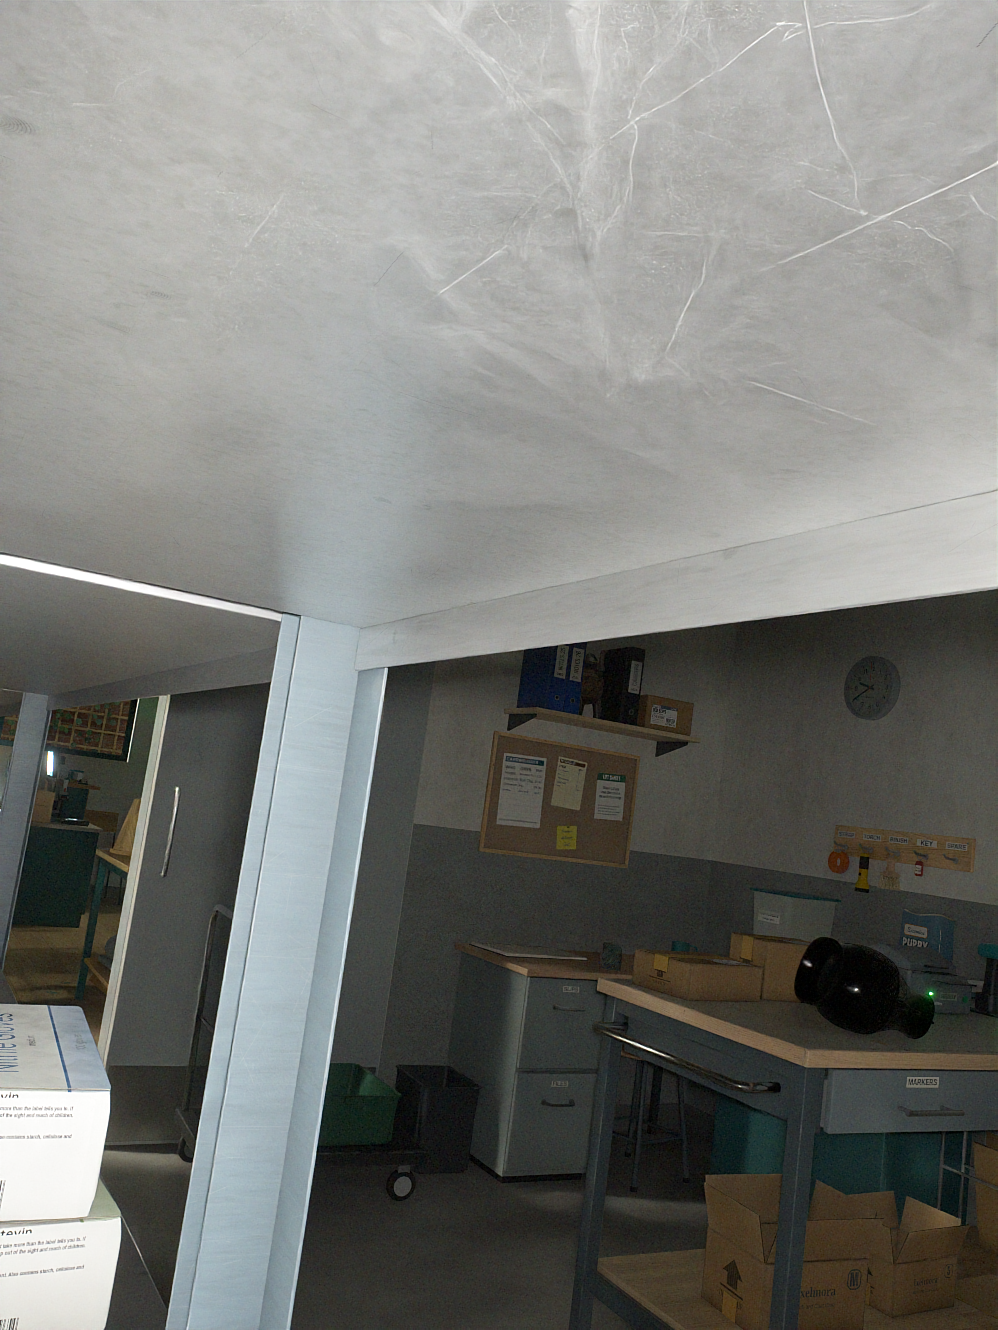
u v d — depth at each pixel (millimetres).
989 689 4000
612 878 4858
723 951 4958
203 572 464
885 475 240
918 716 4252
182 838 3909
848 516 272
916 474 237
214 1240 512
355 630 560
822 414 211
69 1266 580
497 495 294
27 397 265
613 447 245
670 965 2725
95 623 688
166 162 155
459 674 4539
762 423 220
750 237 154
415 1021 4370
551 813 4707
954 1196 3682
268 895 532
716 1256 2614
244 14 123
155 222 172
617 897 4866
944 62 116
